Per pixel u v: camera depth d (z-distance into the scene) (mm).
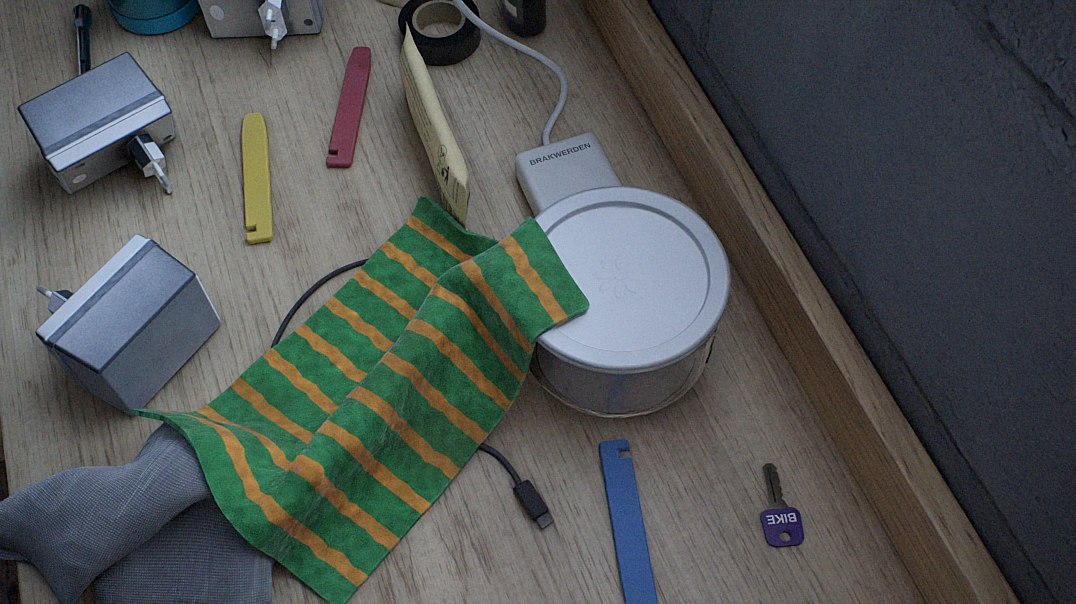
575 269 616
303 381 663
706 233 621
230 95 799
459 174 677
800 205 626
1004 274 455
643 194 638
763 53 610
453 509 620
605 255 620
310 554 603
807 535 606
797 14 557
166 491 570
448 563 603
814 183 600
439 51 796
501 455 634
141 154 724
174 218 740
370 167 758
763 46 607
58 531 581
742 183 665
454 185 680
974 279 478
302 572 599
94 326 619
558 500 621
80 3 858
